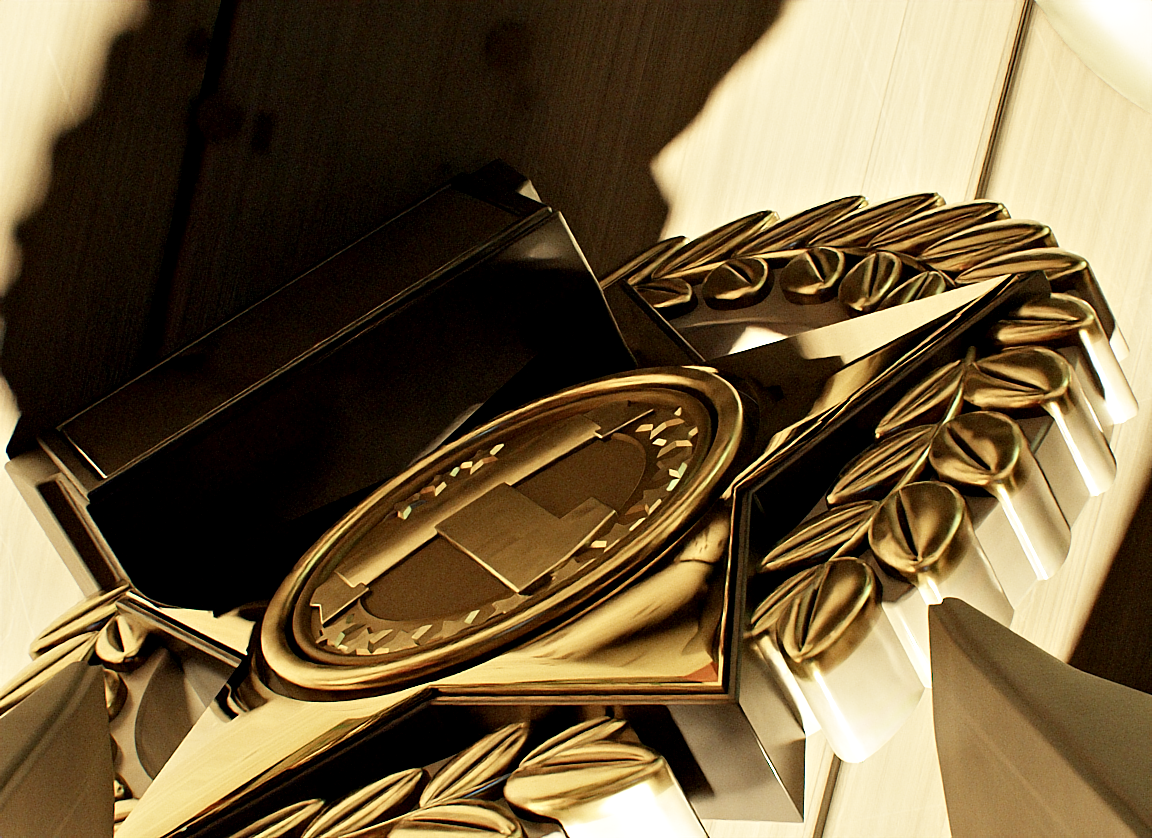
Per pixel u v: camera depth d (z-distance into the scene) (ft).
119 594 1.221
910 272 1.134
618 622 0.954
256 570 1.144
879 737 0.911
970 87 1.419
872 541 0.943
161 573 1.203
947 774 0.814
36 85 1.271
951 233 1.139
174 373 1.275
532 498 1.079
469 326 1.227
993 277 1.077
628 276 1.262
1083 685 0.724
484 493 1.094
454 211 1.287
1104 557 1.494
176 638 1.138
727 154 1.384
